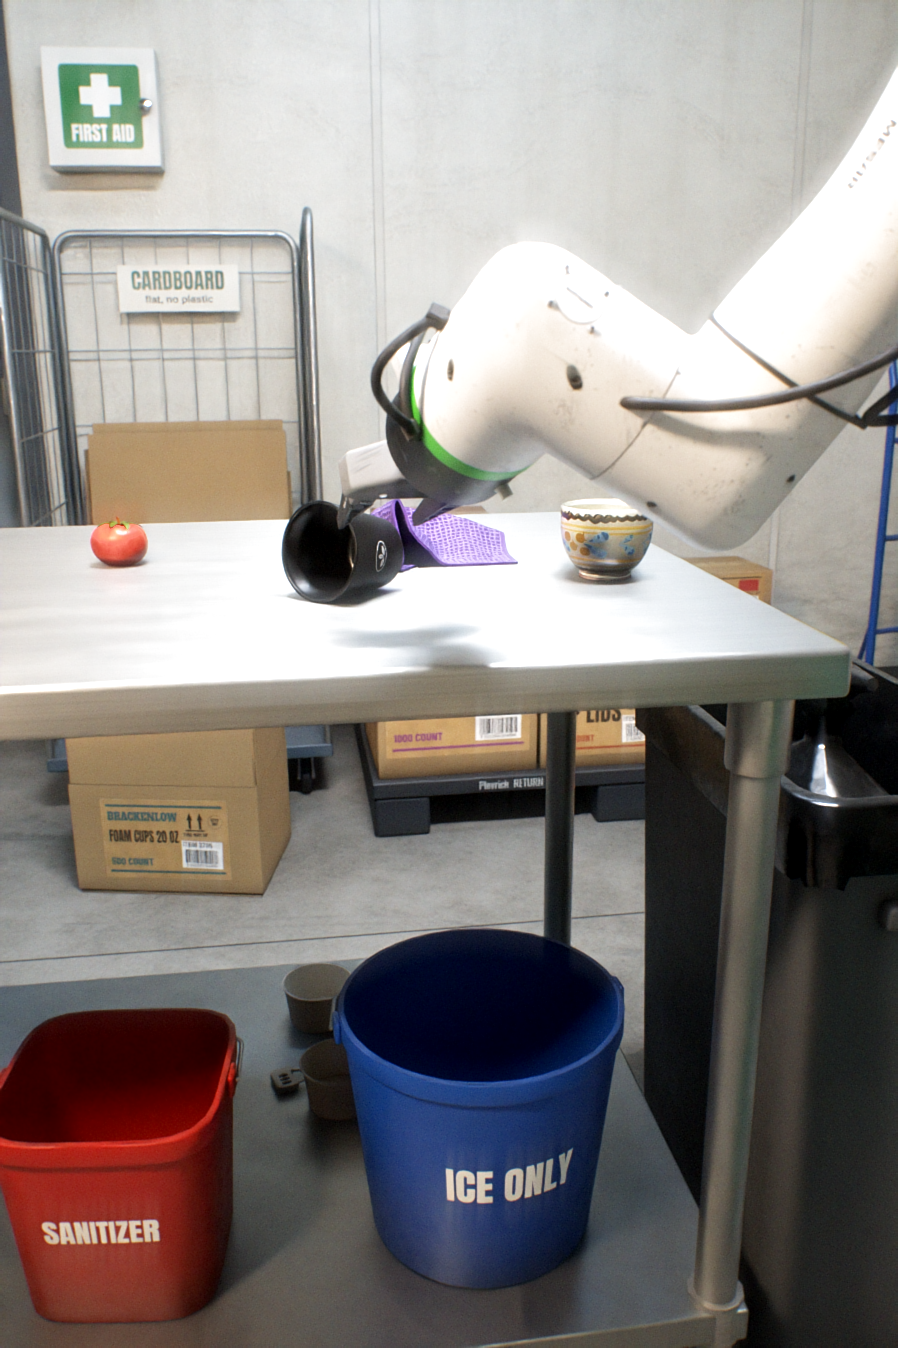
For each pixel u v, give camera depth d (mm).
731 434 646
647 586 1055
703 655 823
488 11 2997
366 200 3084
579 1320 1029
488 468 725
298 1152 1252
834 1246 1182
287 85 2976
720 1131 986
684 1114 1437
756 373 632
